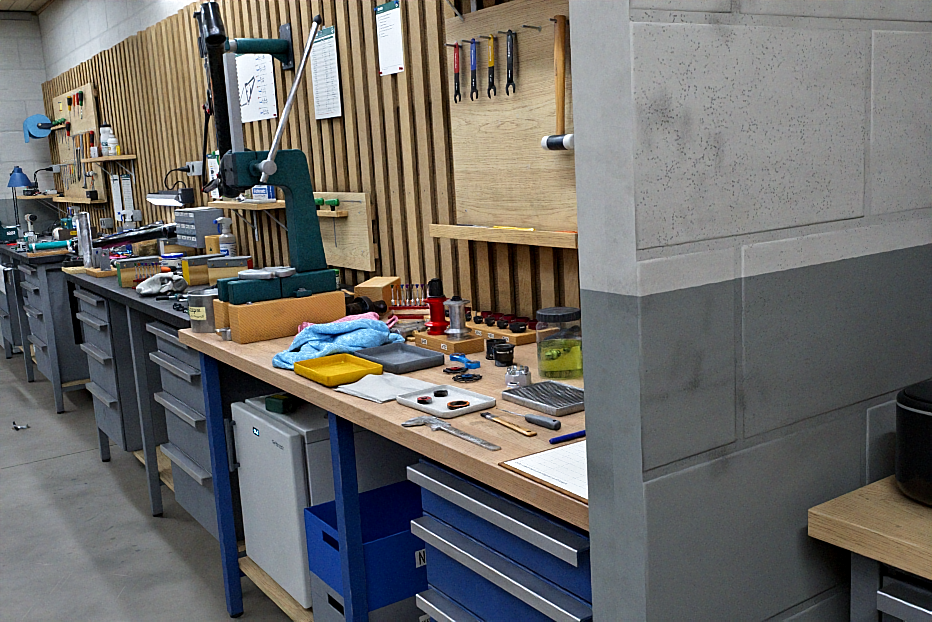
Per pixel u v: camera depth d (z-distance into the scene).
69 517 3.758
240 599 2.842
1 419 5.351
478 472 1.428
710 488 1.104
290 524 2.447
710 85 1.032
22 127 7.665
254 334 2.456
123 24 5.531
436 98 2.674
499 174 2.403
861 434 1.267
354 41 3.038
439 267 2.827
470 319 2.441
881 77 1.204
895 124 1.232
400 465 2.562
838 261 1.195
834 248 1.187
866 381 1.257
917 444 1.129
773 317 1.135
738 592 1.154
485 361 2.079
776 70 1.090
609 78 0.995
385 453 2.531
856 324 1.231
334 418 1.970
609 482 1.090
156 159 5.147
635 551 1.069
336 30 3.173
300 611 2.504
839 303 1.205
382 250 3.079
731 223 1.075
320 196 3.335
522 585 1.394
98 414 4.357
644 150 0.987
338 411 1.837
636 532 1.063
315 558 2.318
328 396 1.867
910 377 1.316
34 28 7.636
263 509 2.612
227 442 2.705
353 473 2.003
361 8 3.006
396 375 1.972
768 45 1.077
